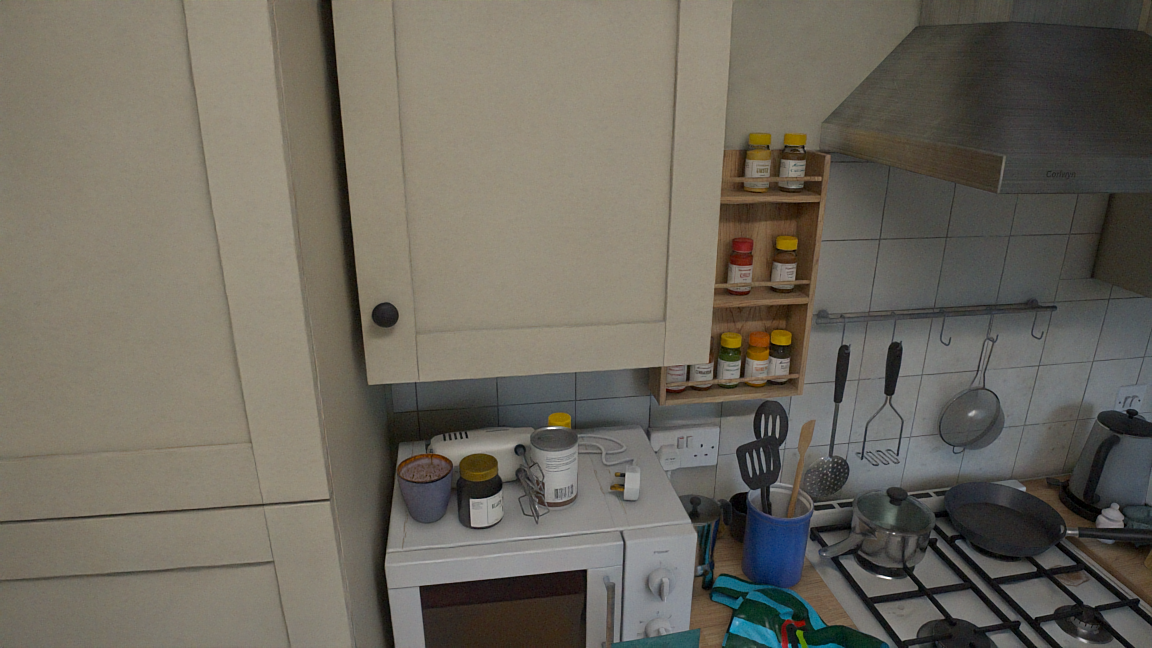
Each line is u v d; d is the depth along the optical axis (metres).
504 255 0.974
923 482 1.652
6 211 0.624
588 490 1.189
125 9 0.588
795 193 1.280
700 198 0.985
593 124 0.935
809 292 1.330
